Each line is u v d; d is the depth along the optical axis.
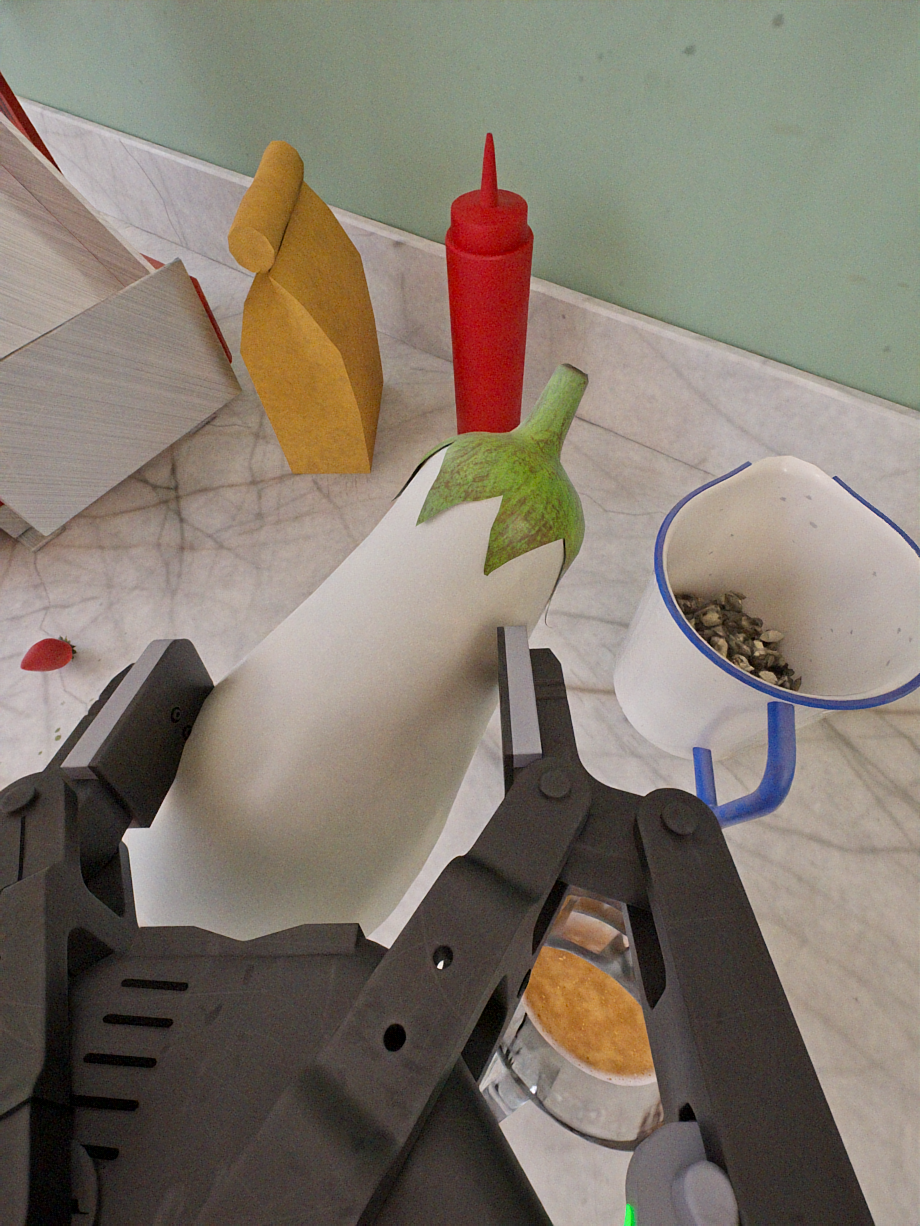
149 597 0.384
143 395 0.325
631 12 0.271
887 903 0.279
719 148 0.290
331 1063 0.054
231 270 0.603
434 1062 0.054
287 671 0.118
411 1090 0.052
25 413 0.279
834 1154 0.051
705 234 0.324
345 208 0.467
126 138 0.549
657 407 0.414
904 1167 0.230
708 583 0.328
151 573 0.394
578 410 0.461
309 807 0.109
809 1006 0.258
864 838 0.295
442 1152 0.053
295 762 0.110
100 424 0.313
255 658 0.128
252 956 0.068
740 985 0.062
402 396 0.489
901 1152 0.232
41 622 0.375
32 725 0.337
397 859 0.120
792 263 0.309
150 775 0.108
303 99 0.414
